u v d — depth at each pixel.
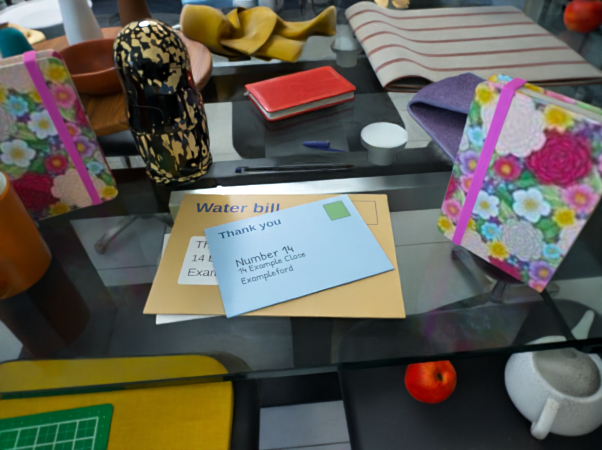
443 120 0.587
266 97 0.625
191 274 0.410
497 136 0.341
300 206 0.472
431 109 0.611
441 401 0.583
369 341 0.679
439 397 0.570
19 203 0.380
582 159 0.304
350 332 0.697
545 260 0.369
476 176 0.375
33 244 0.396
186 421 0.573
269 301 0.384
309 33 0.795
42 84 0.387
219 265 0.415
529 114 0.315
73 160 0.445
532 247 0.372
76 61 0.612
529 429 0.577
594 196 0.311
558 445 0.562
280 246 0.431
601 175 0.300
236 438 0.579
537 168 0.332
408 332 0.688
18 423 0.571
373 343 0.676
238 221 0.457
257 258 0.420
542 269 0.376
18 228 0.376
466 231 0.417
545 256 0.367
